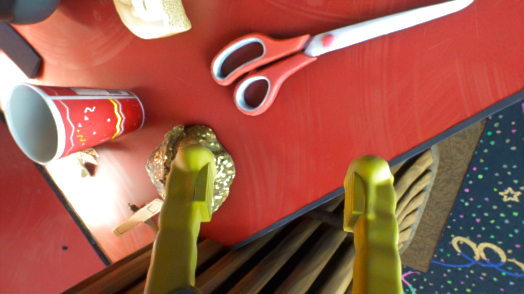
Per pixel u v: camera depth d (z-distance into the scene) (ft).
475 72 0.741
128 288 1.063
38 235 2.643
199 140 1.117
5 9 1.180
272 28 0.950
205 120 1.166
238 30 1.006
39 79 1.618
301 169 1.027
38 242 2.615
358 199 0.532
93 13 1.303
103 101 1.157
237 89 1.021
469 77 0.749
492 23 0.706
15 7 1.183
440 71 0.774
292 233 1.425
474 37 0.726
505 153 2.808
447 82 0.773
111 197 1.585
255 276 1.144
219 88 1.099
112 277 1.076
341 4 0.842
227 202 1.220
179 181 0.556
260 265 1.202
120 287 1.044
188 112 1.196
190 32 1.096
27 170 2.889
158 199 1.344
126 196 1.522
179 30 1.047
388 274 0.446
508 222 2.938
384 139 0.878
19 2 1.175
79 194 1.724
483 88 0.742
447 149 2.622
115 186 1.544
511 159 2.800
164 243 0.471
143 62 1.239
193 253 0.479
